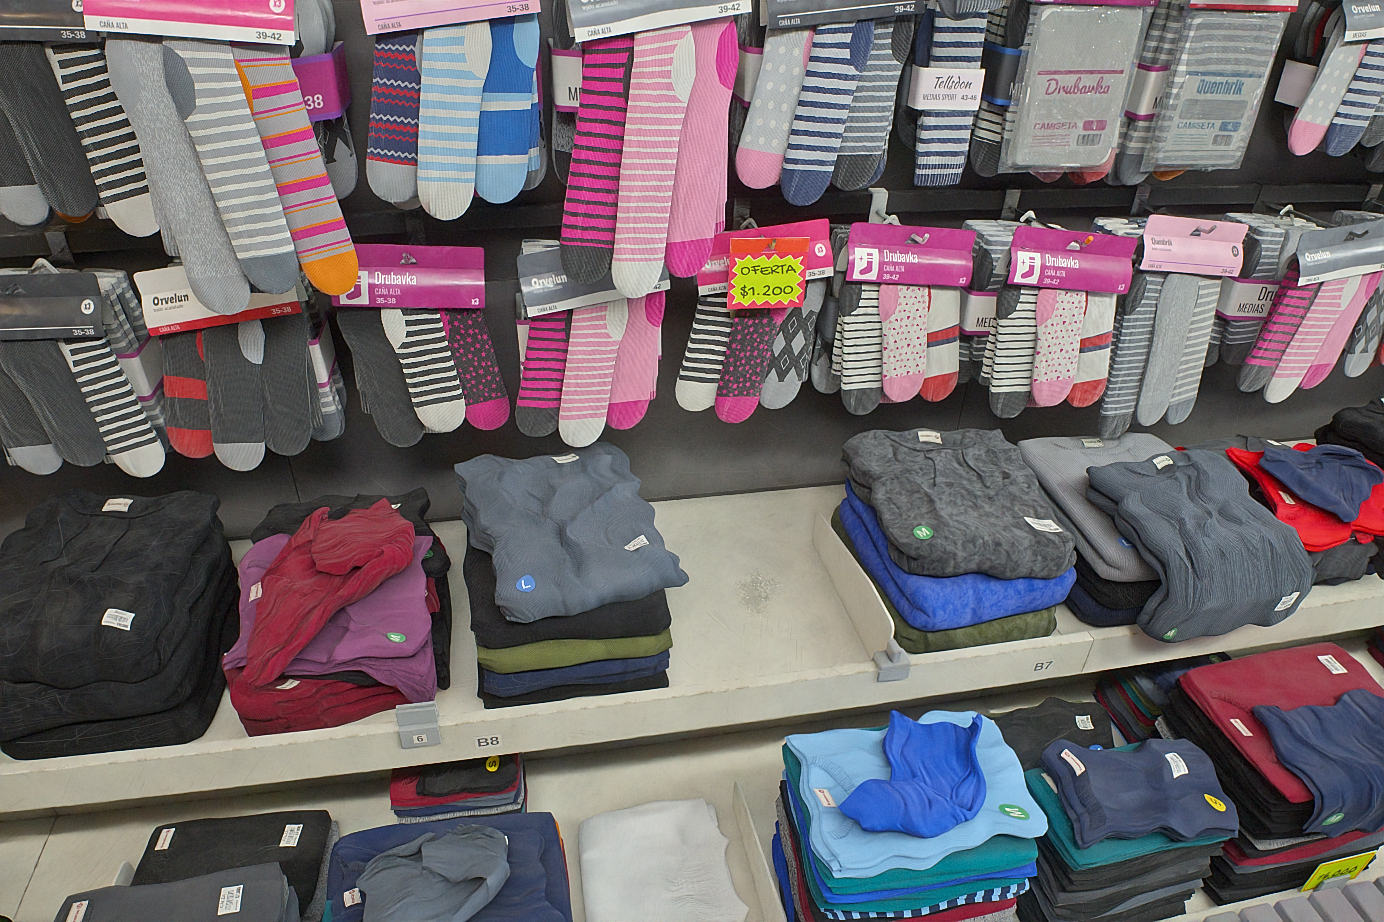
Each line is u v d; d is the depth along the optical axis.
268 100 0.881
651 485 1.558
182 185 0.904
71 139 0.930
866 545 1.339
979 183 1.358
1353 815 1.101
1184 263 1.274
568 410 1.219
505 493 1.210
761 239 1.145
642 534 1.167
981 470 1.317
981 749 1.138
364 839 1.140
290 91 0.884
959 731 1.151
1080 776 1.139
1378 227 1.275
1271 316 1.322
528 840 1.100
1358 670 1.273
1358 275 1.299
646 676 1.187
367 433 1.402
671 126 0.962
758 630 1.311
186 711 1.101
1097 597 1.283
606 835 1.288
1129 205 1.388
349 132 1.057
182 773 1.053
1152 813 1.094
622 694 1.135
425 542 1.206
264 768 1.073
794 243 1.153
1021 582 1.222
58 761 1.022
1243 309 1.402
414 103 0.989
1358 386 1.747
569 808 1.373
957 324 1.285
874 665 1.185
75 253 1.171
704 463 1.553
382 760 1.102
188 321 1.066
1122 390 1.397
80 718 1.038
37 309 1.029
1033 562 1.199
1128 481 1.278
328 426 1.230
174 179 0.899
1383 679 1.552
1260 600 1.160
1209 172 1.418
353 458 1.421
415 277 1.117
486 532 1.157
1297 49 1.271
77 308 1.040
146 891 0.990
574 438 1.251
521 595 1.058
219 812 1.348
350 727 1.080
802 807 1.113
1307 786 1.103
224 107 0.869
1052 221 1.417
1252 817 1.162
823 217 1.343
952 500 1.251
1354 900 0.782
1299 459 1.384
